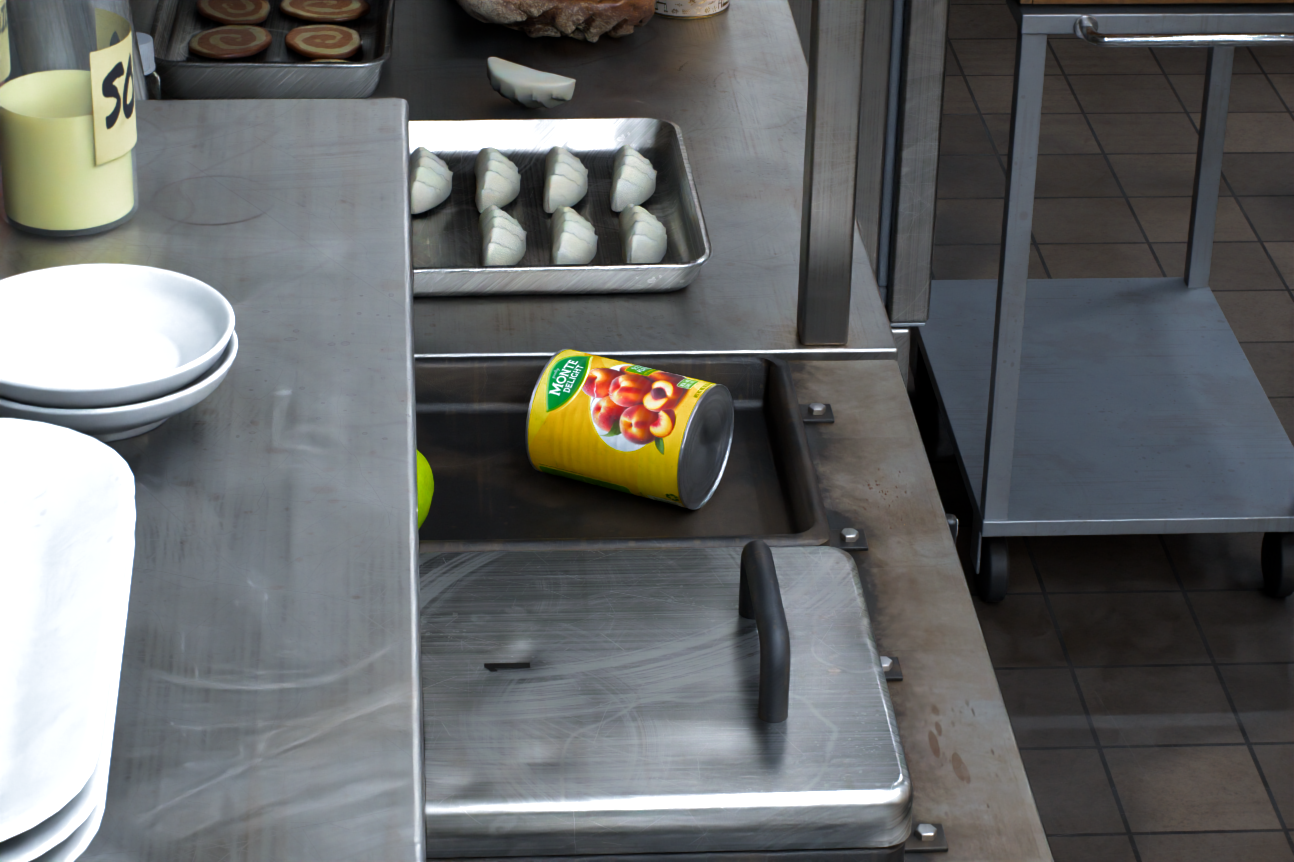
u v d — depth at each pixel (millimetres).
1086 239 4356
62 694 825
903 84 3202
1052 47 4981
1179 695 3356
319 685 894
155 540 962
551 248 2338
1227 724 3310
